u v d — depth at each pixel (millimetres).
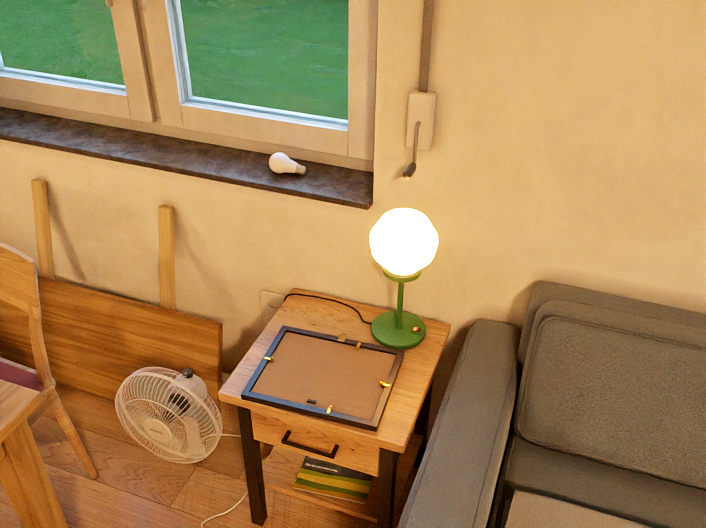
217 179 1958
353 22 1736
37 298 1733
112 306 2263
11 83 2248
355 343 1811
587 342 1535
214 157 2043
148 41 1978
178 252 2218
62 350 2411
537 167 1636
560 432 1639
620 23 1405
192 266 2231
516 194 1694
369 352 1790
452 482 1429
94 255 2370
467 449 1499
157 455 2043
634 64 1438
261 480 1924
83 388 2440
